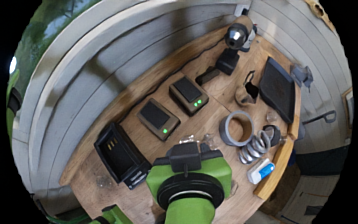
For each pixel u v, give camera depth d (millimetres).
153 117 239
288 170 790
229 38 141
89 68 134
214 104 301
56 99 63
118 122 284
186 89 263
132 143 254
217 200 67
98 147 217
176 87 266
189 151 98
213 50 389
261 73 345
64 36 52
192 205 51
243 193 196
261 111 286
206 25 297
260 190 170
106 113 229
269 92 308
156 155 255
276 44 428
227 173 79
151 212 187
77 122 171
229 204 187
